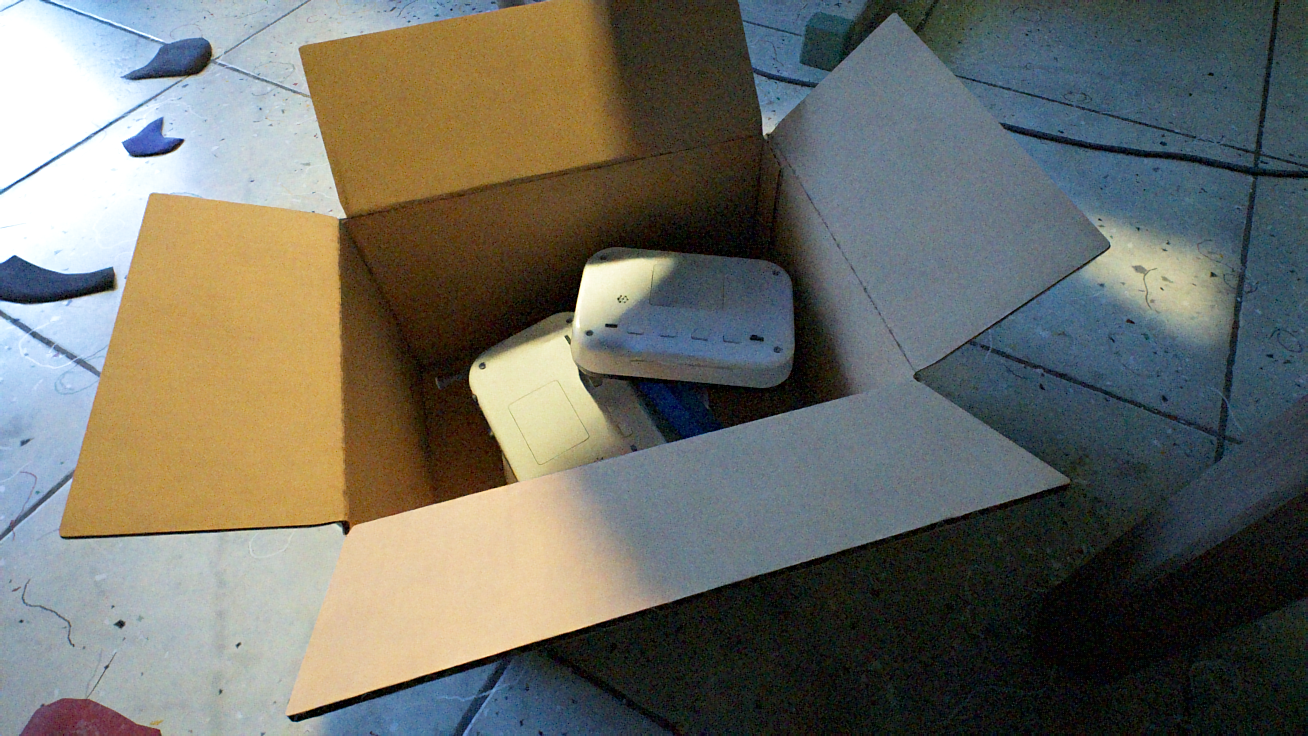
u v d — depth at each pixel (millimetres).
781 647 484
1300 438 277
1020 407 589
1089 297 655
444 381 601
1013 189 377
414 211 490
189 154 824
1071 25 924
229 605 513
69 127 863
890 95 449
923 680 469
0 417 616
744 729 456
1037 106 825
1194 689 461
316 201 768
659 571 275
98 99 896
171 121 863
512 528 320
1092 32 913
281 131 844
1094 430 574
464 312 582
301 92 890
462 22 482
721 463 340
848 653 481
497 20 485
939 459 311
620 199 532
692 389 559
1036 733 449
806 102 498
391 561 313
